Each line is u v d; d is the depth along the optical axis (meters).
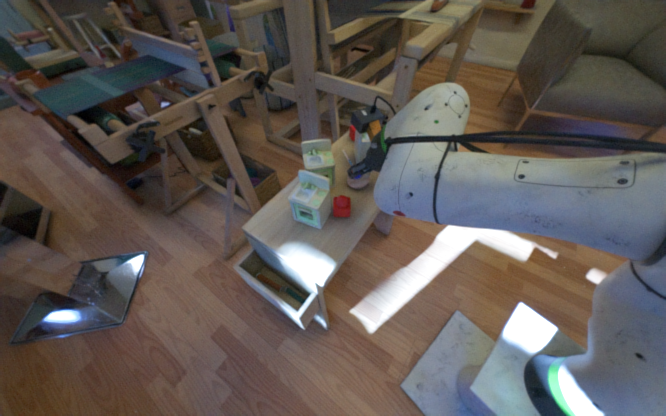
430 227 1.284
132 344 0.960
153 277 1.138
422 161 0.313
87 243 1.267
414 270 1.132
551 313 0.999
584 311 1.001
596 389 0.398
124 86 0.707
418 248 1.206
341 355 0.920
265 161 1.661
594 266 1.125
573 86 1.323
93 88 0.702
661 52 1.272
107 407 0.837
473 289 1.069
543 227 0.244
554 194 0.227
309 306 0.603
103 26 2.855
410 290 1.073
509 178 0.250
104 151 0.602
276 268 0.699
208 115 0.762
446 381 0.852
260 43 2.188
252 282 0.630
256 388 0.862
